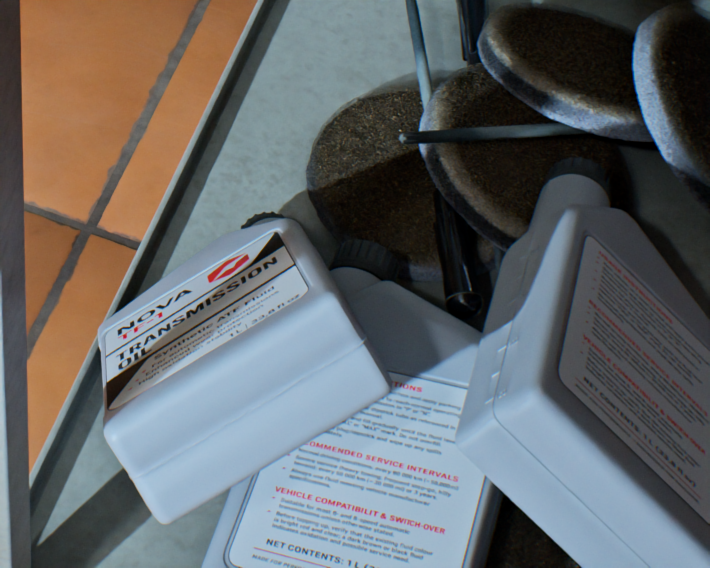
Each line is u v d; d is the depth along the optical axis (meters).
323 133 1.178
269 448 0.872
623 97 1.144
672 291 1.034
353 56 1.247
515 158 1.132
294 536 0.942
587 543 0.905
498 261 1.100
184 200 1.164
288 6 1.276
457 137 1.097
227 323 0.918
